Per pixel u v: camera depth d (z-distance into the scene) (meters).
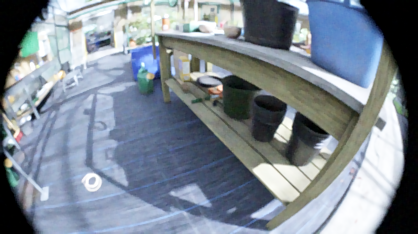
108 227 0.668
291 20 0.411
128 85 2.240
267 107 0.905
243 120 1.052
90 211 0.726
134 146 1.237
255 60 0.515
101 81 2.534
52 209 0.626
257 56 0.433
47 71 3.911
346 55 0.259
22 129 1.133
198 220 0.781
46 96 2.400
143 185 0.957
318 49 0.344
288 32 0.448
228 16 7.902
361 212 0.589
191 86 1.460
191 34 0.774
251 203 0.860
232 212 0.819
